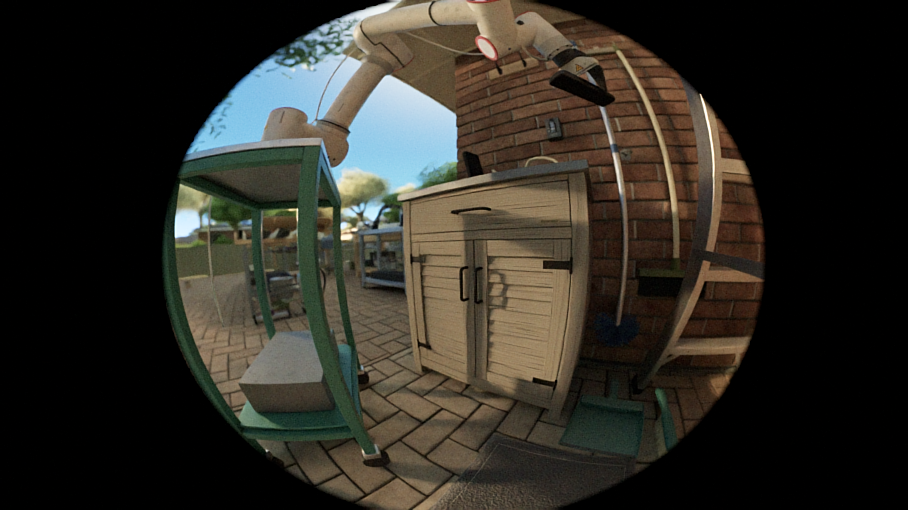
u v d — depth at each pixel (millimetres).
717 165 211
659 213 590
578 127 715
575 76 277
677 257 521
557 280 481
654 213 602
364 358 900
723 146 351
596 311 772
